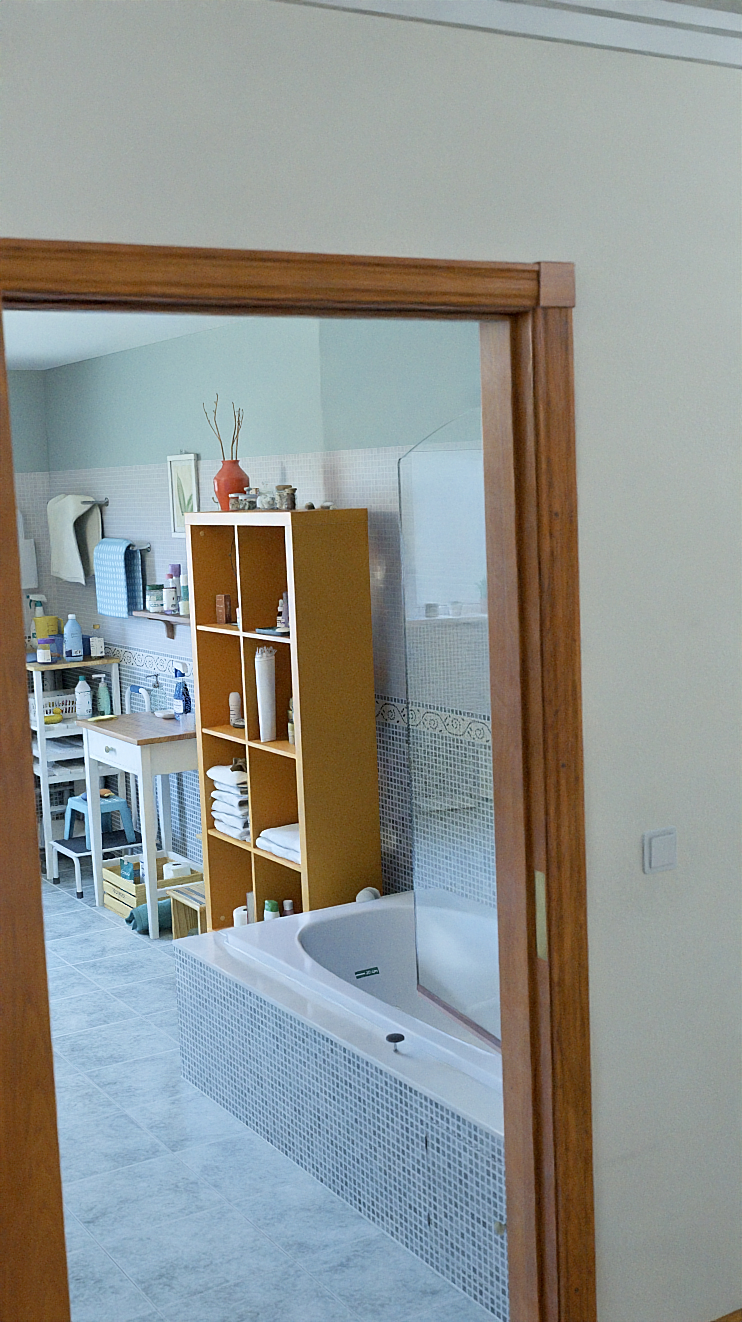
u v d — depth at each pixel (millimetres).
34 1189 2070
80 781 7401
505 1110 2842
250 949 4263
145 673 6706
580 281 2596
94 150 2127
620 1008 2780
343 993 3833
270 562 5076
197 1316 3200
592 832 2710
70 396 7193
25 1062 2049
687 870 2840
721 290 2768
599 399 2639
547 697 2618
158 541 6441
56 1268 2105
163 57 2169
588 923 2722
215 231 2233
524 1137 2776
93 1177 3867
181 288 2200
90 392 6968
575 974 2695
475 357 4369
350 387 4982
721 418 2793
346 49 2323
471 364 4389
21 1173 2053
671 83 2666
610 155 2608
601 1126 2778
